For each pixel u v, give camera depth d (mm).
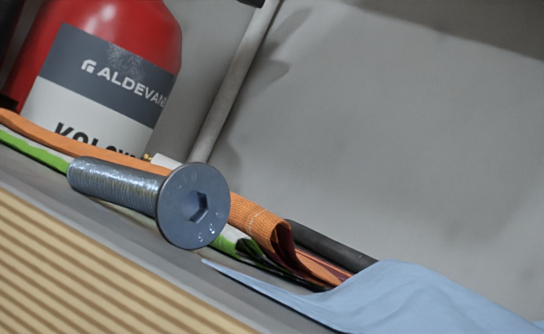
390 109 1046
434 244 977
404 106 1038
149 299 253
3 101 932
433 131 1012
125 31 929
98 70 925
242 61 1147
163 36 949
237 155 1139
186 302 247
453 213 975
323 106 1093
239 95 1161
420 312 324
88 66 924
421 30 1052
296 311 316
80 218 299
